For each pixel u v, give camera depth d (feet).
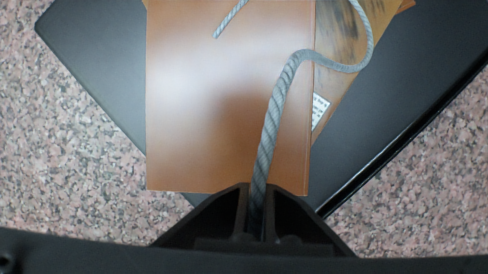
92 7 1.220
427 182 1.288
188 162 1.141
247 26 1.080
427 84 1.229
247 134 1.125
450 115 1.252
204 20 1.081
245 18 1.077
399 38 1.210
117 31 1.231
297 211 0.388
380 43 1.215
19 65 1.264
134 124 1.274
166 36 1.090
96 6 1.220
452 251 1.325
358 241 1.325
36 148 1.306
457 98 1.243
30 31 1.246
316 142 1.267
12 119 1.293
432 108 1.234
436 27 1.200
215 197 0.390
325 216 1.248
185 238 0.370
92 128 1.290
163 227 1.334
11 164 1.318
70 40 1.238
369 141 1.262
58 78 1.268
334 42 1.127
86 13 1.224
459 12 1.189
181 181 1.150
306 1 1.066
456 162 1.275
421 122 1.228
